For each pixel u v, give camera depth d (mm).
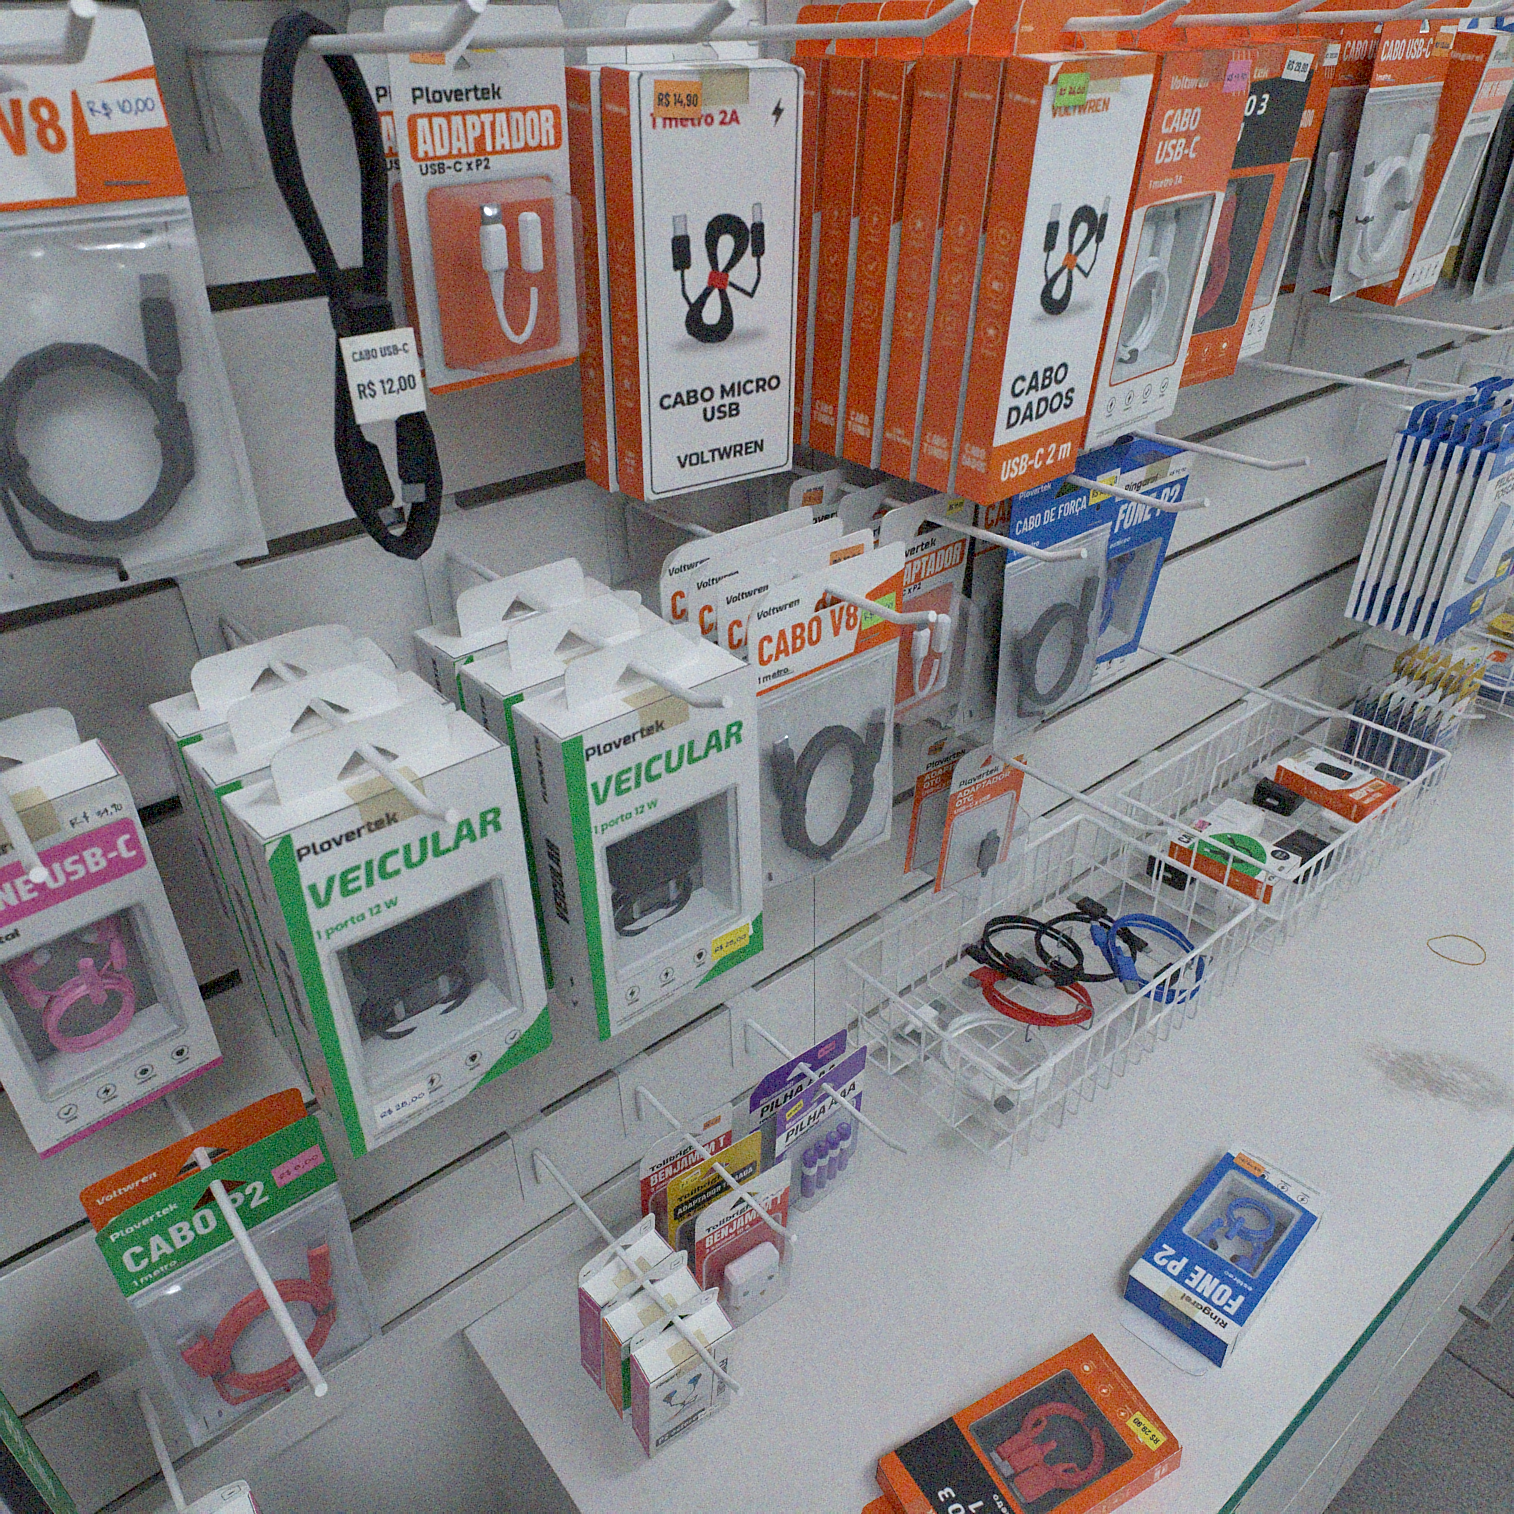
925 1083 968
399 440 390
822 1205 870
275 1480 741
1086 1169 891
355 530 525
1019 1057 990
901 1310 796
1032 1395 724
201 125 415
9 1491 455
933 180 475
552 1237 795
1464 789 1315
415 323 454
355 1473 788
